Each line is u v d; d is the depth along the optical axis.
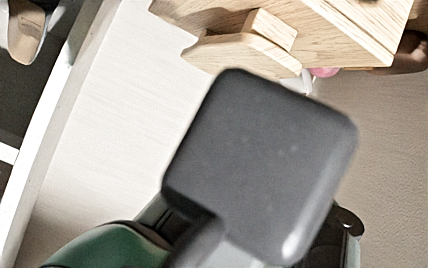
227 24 0.393
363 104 0.663
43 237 0.711
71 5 0.478
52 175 0.701
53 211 0.711
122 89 0.723
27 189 0.422
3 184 0.671
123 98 0.726
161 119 0.758
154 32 0.727
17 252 0.673
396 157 0.541
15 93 0.656
